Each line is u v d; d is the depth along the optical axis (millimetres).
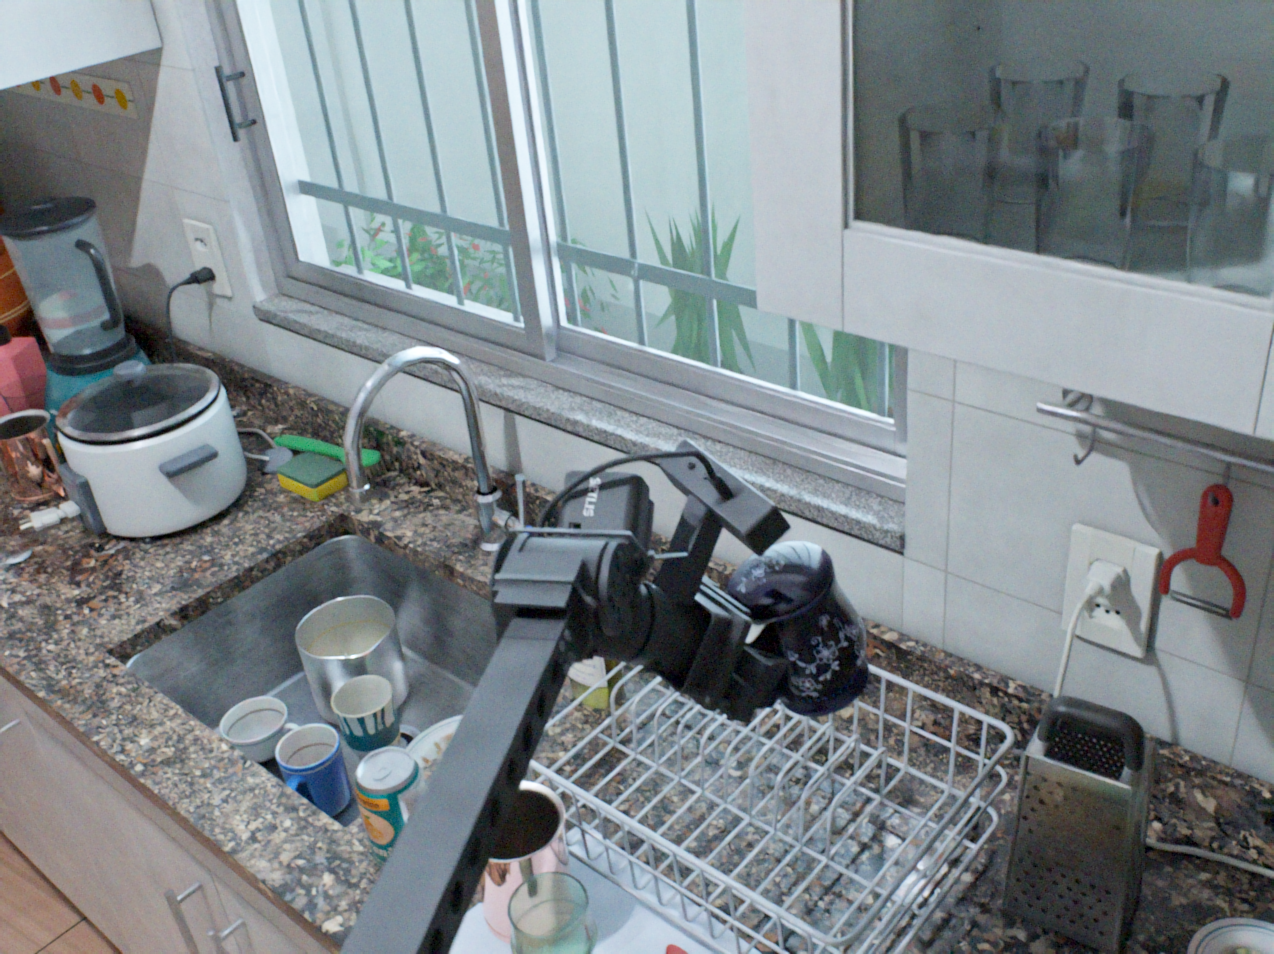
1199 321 656
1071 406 1086
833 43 727
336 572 1848
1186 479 1071
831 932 1107
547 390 1664
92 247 1868
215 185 1938
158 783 1379
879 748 1278
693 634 873
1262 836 1156
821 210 785
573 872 1220
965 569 1279
